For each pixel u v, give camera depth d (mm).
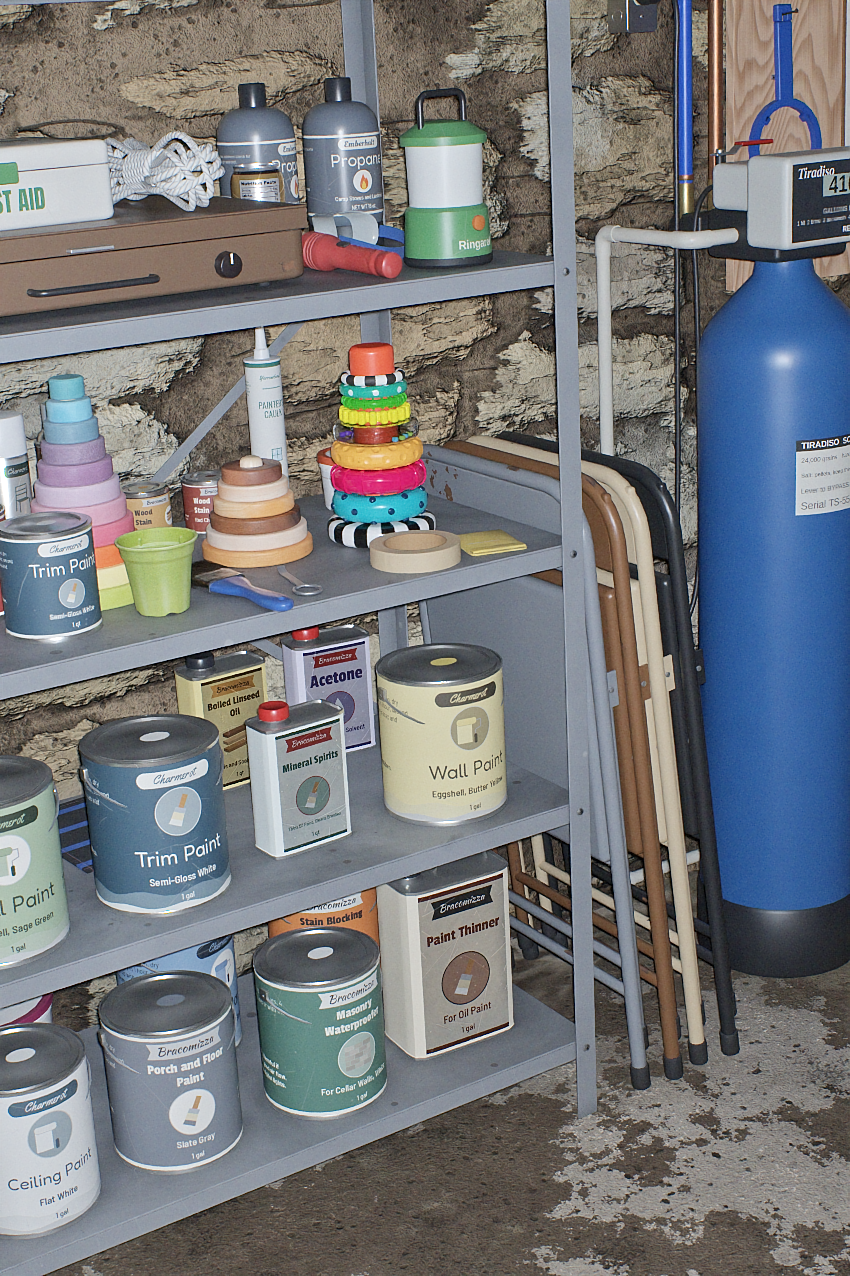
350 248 2201
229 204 2172
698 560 2881
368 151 2425
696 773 2570
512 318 2858
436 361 2798
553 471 2460
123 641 2063
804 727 2823
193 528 2473
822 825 2881
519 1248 2333
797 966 2940
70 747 2589
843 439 2707
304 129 2433
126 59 2426
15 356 1904
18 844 2068
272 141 2358
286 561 2329
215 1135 2321
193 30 2466
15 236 1942
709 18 2783
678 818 2574
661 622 2517
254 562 2316
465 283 2181
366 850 2351
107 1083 2341
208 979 2376
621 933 2575
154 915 2200
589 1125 2584
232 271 2070
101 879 2222
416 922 2476
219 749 2230
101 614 2122
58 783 2591
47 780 2108
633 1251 2316
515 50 2726
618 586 2414
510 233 2827
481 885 2511
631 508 2418
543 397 2907
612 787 2494
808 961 2940
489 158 2750
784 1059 2720
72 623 2072
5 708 2536
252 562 2316
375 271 2167
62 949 2135
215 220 2065
